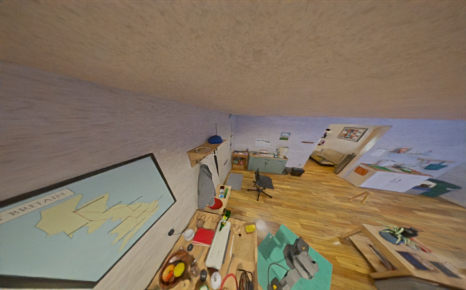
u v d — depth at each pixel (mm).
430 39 113
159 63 182
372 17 92
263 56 153
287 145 2673
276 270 729
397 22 96
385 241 1007
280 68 186
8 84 196
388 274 926
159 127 529
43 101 231
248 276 667
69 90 261
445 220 1674
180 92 387
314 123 2241
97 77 258
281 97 420
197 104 713
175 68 198
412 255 892
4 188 208
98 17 100
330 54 144
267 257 797
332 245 1288
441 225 1588
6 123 200
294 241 908
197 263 719
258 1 82
